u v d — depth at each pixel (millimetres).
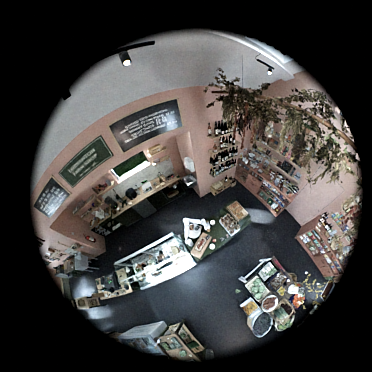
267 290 1228
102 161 1267
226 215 2093
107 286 1269
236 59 597
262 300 1161
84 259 1935
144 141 1506
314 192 1713
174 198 3779
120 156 1440
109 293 1286
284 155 2043
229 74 976
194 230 2025
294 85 819
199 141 2120
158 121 1398
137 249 2827
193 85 1165
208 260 2486
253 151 2931
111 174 2345
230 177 3831
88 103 481
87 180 1265
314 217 1873
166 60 494
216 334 1137
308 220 2109
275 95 1370
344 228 843
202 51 415
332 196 1206
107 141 1145
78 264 1780
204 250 1856
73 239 1603
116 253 2744
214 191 3408
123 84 575
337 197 1067
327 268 1058
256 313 1084
